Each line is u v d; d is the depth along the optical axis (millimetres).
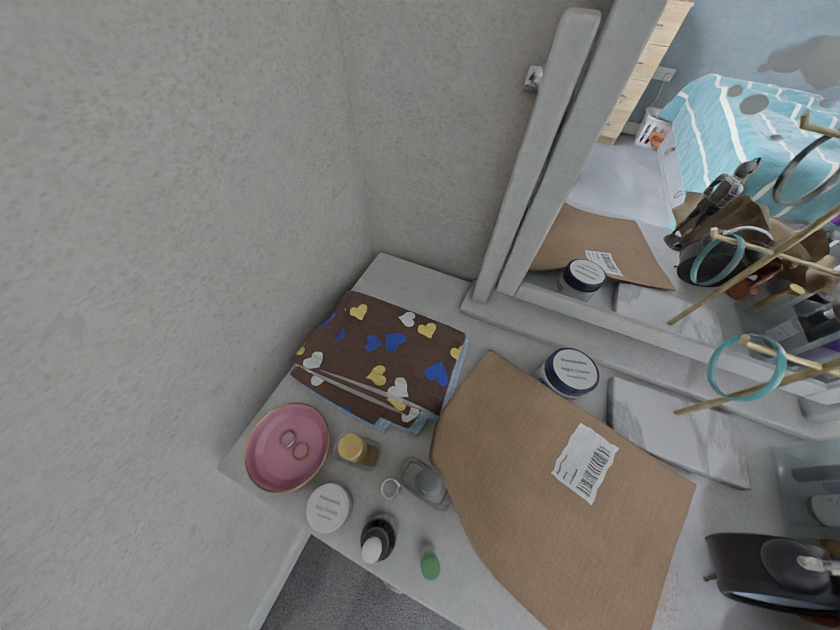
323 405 354
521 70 246
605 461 305
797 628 225
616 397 343
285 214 310
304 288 394
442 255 484
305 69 262
